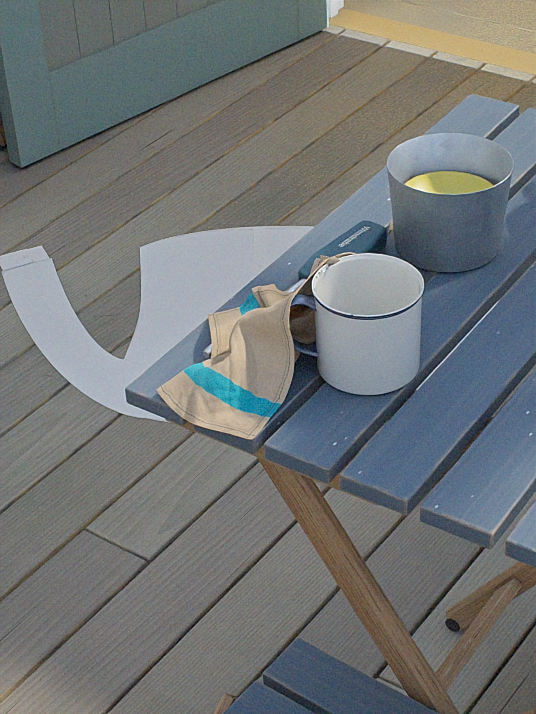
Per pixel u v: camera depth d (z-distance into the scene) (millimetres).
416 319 1128
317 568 2009
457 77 3211
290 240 2693
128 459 2215
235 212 2790
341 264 1167
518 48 3316
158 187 2882
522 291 1257
